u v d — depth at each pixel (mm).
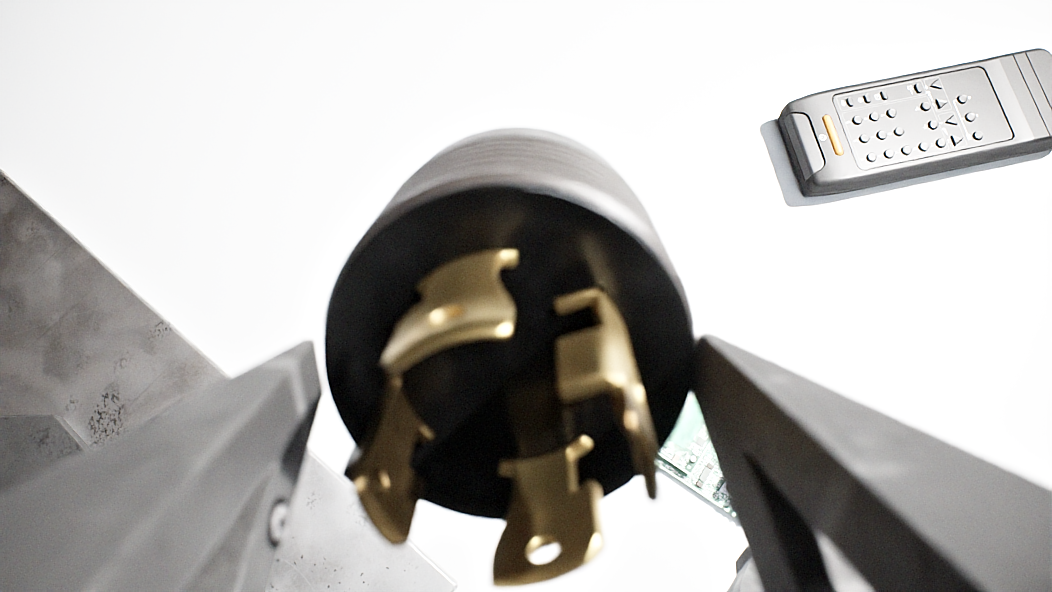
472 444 110
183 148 454
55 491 66
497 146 117
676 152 463
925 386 428
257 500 88
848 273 445
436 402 108
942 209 458
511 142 121
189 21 478
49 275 420
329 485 393
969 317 440
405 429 103
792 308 438
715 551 400
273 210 445
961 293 444
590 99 471
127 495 65
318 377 106
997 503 64
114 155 452
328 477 395
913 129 447
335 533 387
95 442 396
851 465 70
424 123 464
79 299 416
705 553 400
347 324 104
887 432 76
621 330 97
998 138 447
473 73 474
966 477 68
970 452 72
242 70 470
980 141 446
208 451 73
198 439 75
